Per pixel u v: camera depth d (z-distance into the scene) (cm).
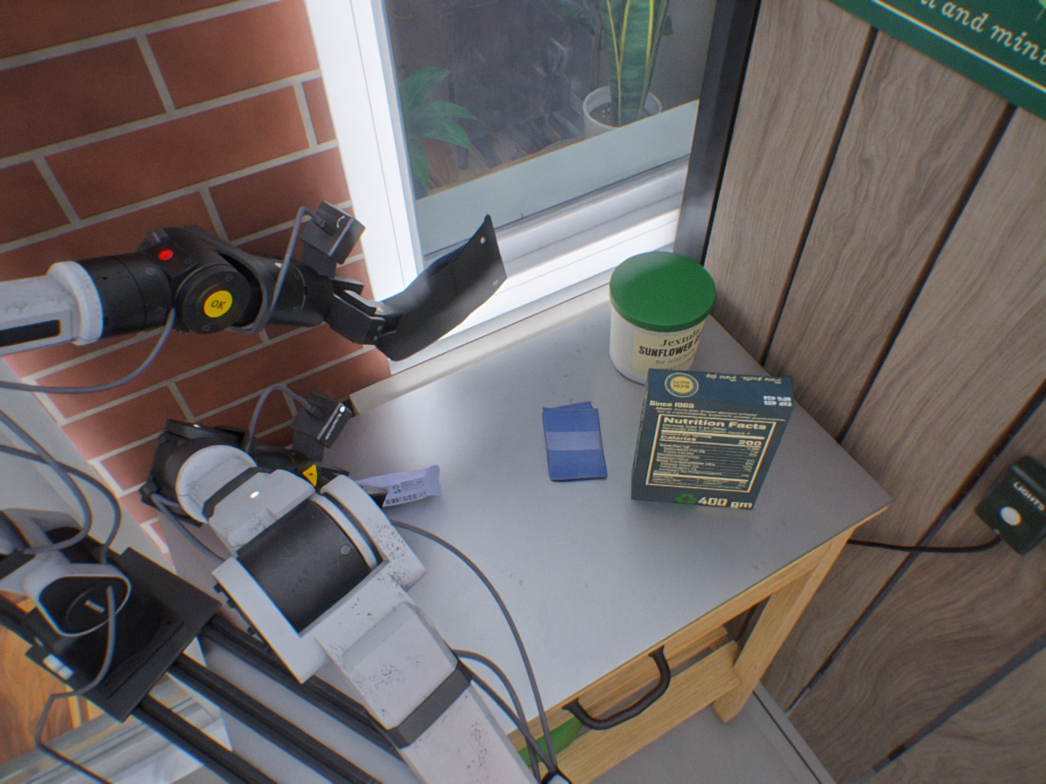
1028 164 64.8
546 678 77.3
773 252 97.1
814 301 94.1
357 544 46.3
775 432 77.4
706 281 94.0
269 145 73.2
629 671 87.8
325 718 75.2
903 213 77.6
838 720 130.5
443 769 45.8
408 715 44.2
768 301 101.9
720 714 152.0
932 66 68.7
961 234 72.8
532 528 87.5
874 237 82.0
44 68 59.9
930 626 99.6
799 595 107.3
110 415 85.1
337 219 71.2
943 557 92.4
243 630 80.6
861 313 88.1
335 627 44.2
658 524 87.7
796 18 79.6
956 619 94.8
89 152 65.6
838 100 79.1
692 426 77.9
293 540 45.4
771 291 100.5
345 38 70.4
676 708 133.7
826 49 77.9
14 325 51.3
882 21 71.1
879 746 122.4
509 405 98.1
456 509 89.1
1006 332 72.8
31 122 61.9
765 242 97.7
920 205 75.5
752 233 99.2
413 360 105.4
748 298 105.4
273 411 97.4
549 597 82.5
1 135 61.5
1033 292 68.9
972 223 71.4
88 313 54.2
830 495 89.8
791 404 74.1
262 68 68.0
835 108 79.8
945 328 78.7
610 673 78.6
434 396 99.1
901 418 89.2
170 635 77.3
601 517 88.3
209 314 61.5
